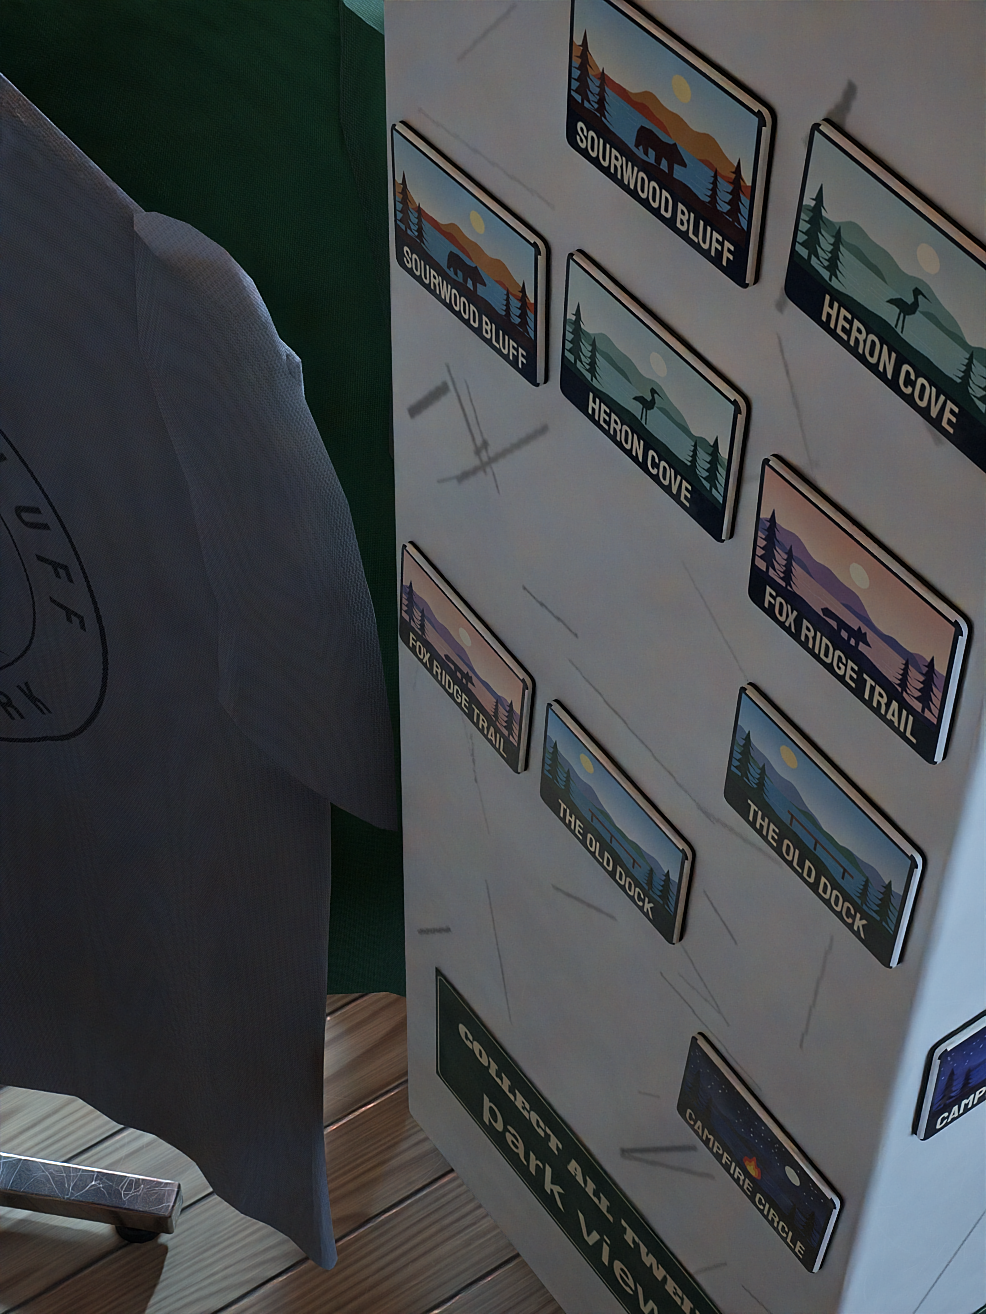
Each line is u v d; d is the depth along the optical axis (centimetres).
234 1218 175.7
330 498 83.0
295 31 89.9
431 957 94.0
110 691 98.8
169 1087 122.7
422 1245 174.4
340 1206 176.5
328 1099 182.5
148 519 89.6
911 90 48.1
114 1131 180.4
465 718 81.0
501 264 64.6
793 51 50.7
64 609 96.9
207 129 94.0
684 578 64.3
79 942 117.2
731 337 57.4
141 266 80.2
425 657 80.6
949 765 57.4
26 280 84.3
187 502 87.6
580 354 63.0
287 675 90.8
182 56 91.9
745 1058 73.9
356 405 102.4
